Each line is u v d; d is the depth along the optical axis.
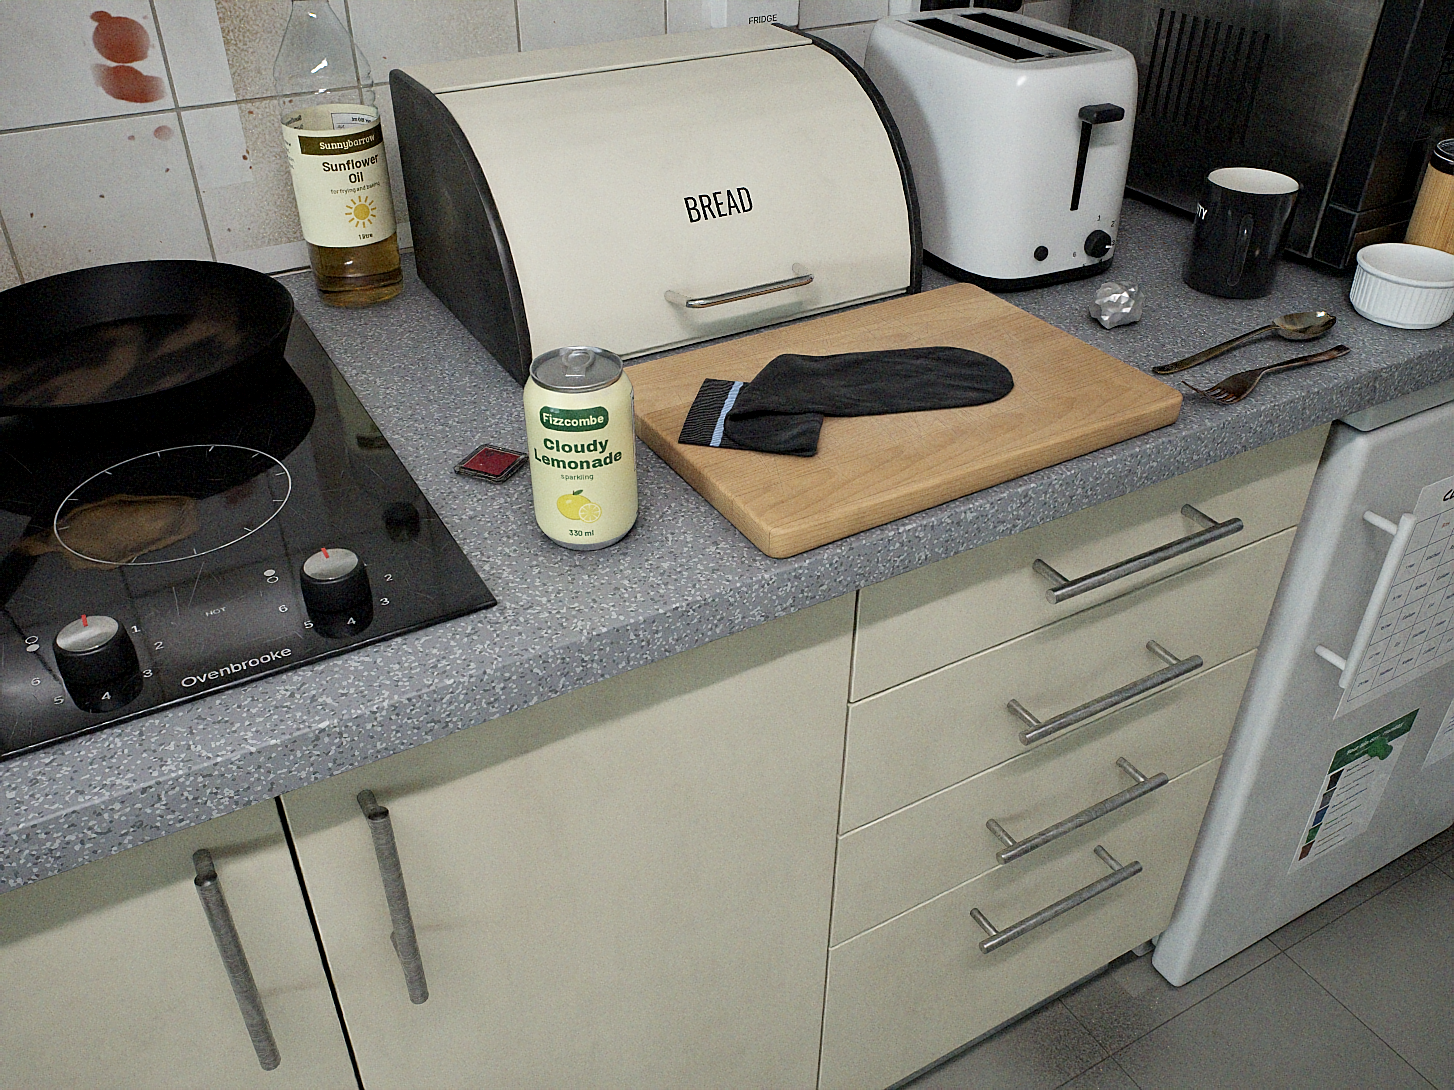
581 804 0.825
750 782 0.905
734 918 0.984
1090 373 0.920
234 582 0.728
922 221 1.134
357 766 0.660
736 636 0.818
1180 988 1.557
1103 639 1.051
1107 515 0.962
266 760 0.628
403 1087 0.881
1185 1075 1.458
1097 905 1.317
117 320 1.022
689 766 0.861
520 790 0.789
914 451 0.823
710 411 0.864
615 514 0.749
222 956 0.678
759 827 0.939
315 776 0.649
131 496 0.806
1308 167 1.102
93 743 0.623
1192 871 1.421
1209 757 1.272
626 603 0.720
